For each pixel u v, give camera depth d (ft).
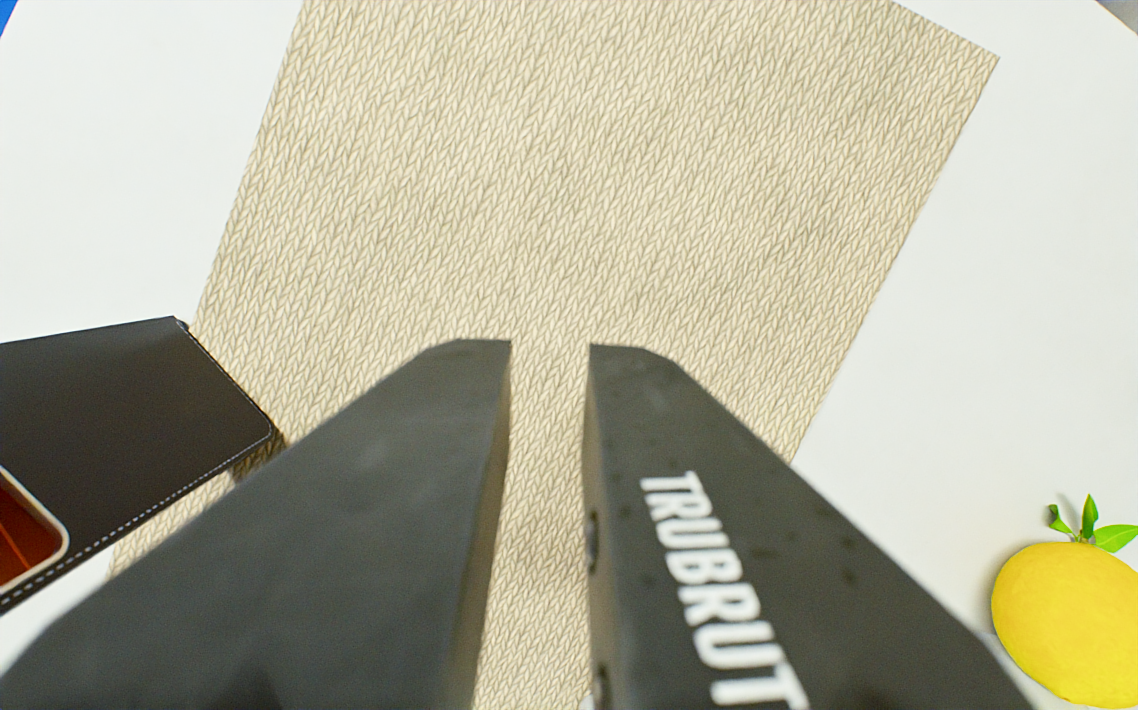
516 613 0.948
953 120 0.845
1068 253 0.897
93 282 0.852
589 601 0.240
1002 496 0.960
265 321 0.857
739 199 0.852
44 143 0.818
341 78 0.806
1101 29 0.845
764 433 0.913
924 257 0.890
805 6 0.812
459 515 0.188
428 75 0.809
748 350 0.890
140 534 0.903
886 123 0.842
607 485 0.207
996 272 0.898
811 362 0.897
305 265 0.845
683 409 0.261
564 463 0.909
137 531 0.902
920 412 0.931
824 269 0.874
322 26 0.794
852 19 0.817
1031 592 0.842
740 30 0.814
